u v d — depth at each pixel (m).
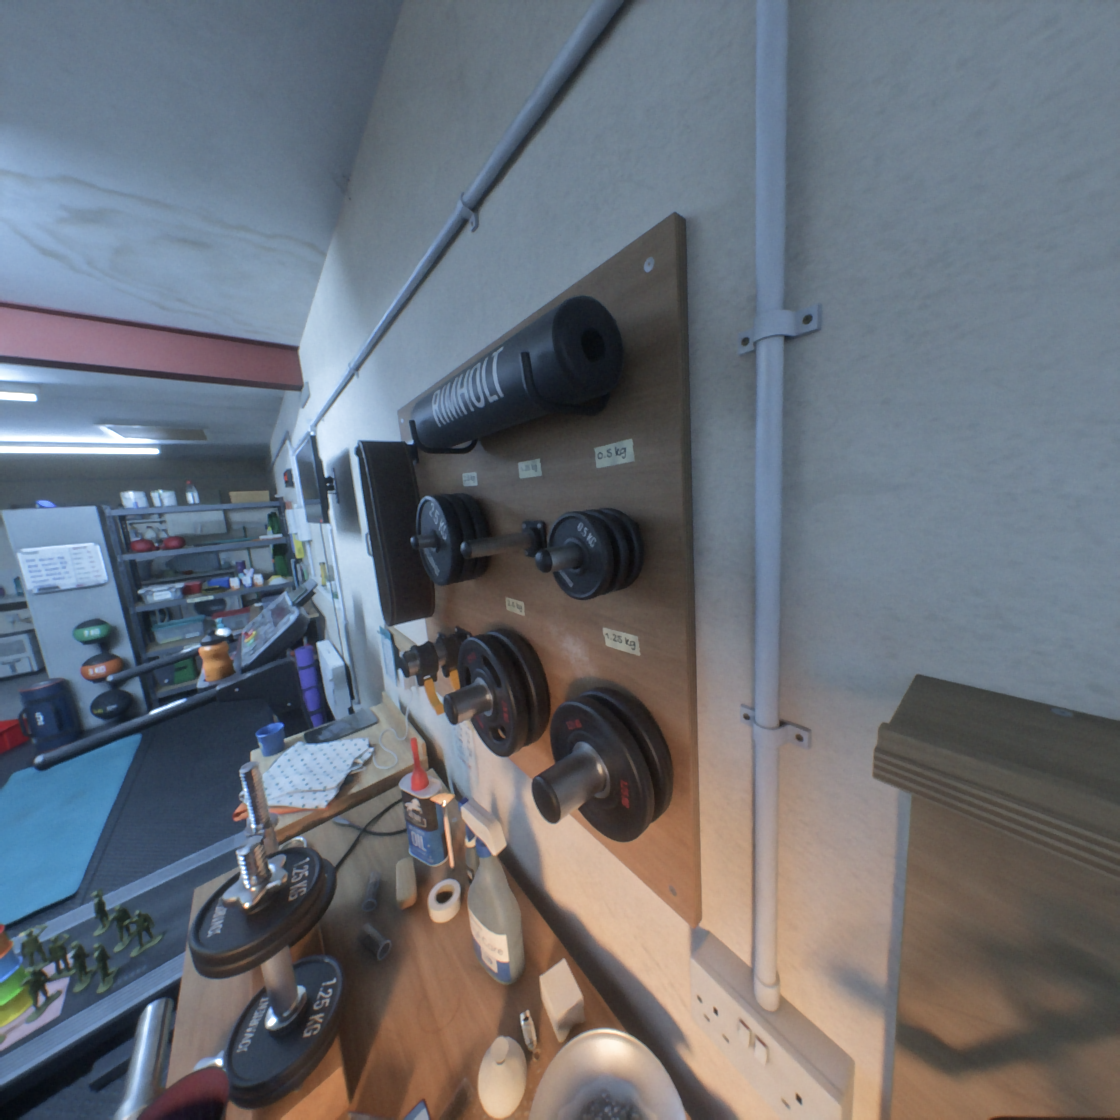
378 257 0.961
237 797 2.261
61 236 1.164
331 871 0.691
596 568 0.383
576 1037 0.502
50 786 2.470
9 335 1.506
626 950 0.595
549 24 0.439
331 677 2.356
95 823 2.131
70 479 4.891
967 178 0.222
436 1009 0.584
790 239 0.293
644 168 0.376
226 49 0.731
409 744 1.207
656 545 0.411
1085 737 0.199
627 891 0.571
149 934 1.367
